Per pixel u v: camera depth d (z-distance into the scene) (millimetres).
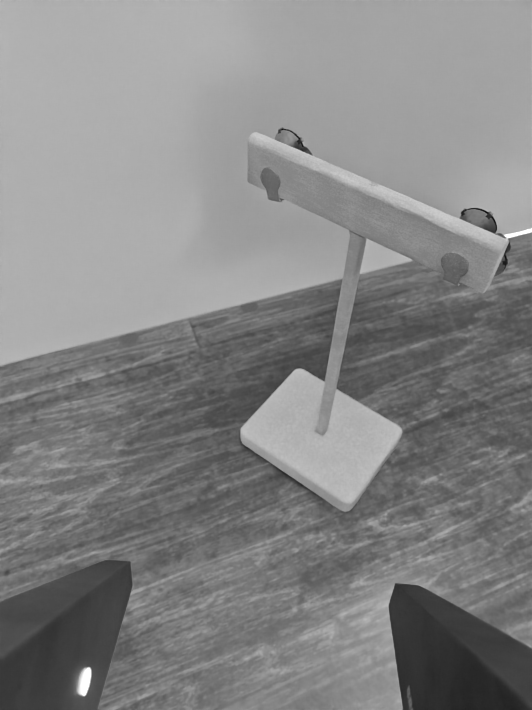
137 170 250
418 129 292
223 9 215
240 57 231
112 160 243
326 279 352
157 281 302
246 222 295
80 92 217
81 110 222
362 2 233
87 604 113
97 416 286
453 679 102
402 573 243
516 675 85
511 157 334
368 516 258
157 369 307
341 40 241
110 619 133
